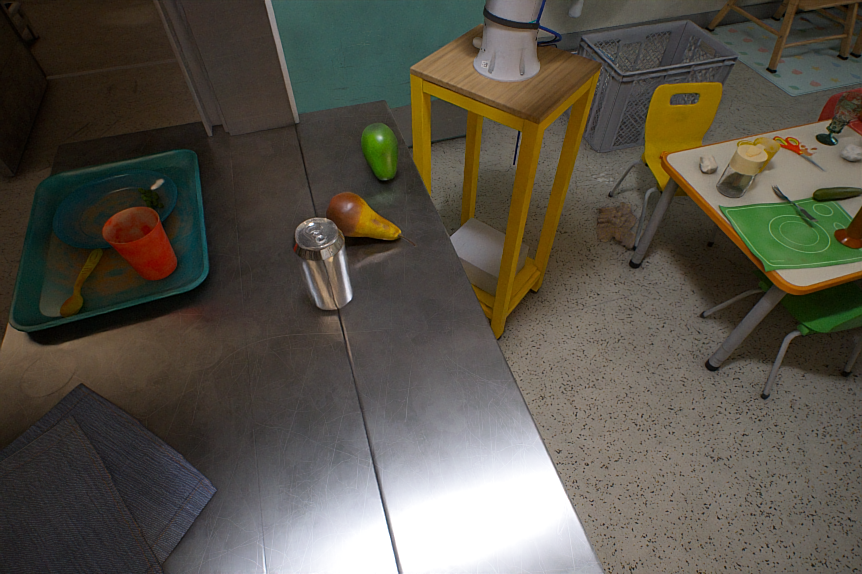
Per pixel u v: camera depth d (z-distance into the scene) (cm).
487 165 235.4
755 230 136.1
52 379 62.2
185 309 69.0
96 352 64.7
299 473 54.6
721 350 156.8
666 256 197.6
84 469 53.9
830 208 141.5
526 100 108.1
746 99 270.5
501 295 153.0
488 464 55.1
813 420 153.7
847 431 151.4
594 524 135.3
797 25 326.8
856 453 147.1
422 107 123.5
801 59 297.8
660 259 196.6
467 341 65.3
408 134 236.9
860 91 180.1
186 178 86.4
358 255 75.2
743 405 157.1
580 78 113.9
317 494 53.2
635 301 183.5
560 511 51.9
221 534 50.8
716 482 142.1
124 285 71.3
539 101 107.8
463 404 59.7
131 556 48.8
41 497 51.4
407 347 64.8
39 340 65.9
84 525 50.4
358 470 54.8
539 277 177.4
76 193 82.0
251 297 70.2
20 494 51.6
